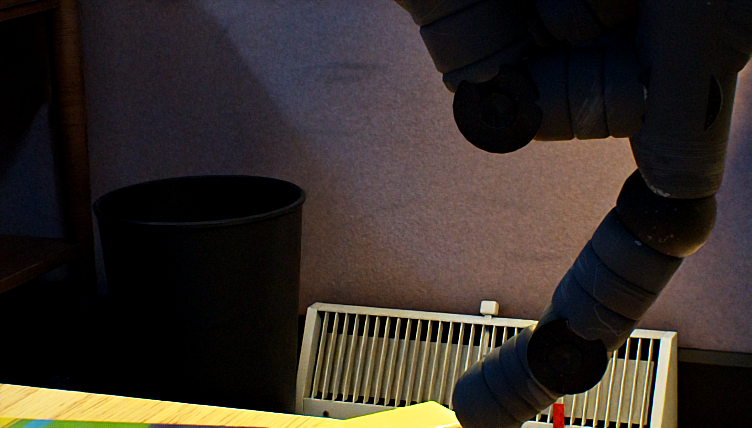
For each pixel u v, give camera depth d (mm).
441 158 2202
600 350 394
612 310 391
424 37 384
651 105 375
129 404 903
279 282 2107
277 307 2113
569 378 397
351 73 2221
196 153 2322
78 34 2276
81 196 2314
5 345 2478
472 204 2200
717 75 371
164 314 2078
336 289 2291
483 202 2195
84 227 2323
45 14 2358
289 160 2276
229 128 2297
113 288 2121
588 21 410
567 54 382
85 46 2347
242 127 2290
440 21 380
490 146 385
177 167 2336
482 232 2204
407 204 2231
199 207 2257
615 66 377
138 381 2128
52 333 2446
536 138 385
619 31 411
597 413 2125
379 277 2266
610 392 2121
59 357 2450
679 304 2133
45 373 2464
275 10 2239
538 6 413
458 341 2197
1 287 2186
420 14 381
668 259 385
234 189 2250
